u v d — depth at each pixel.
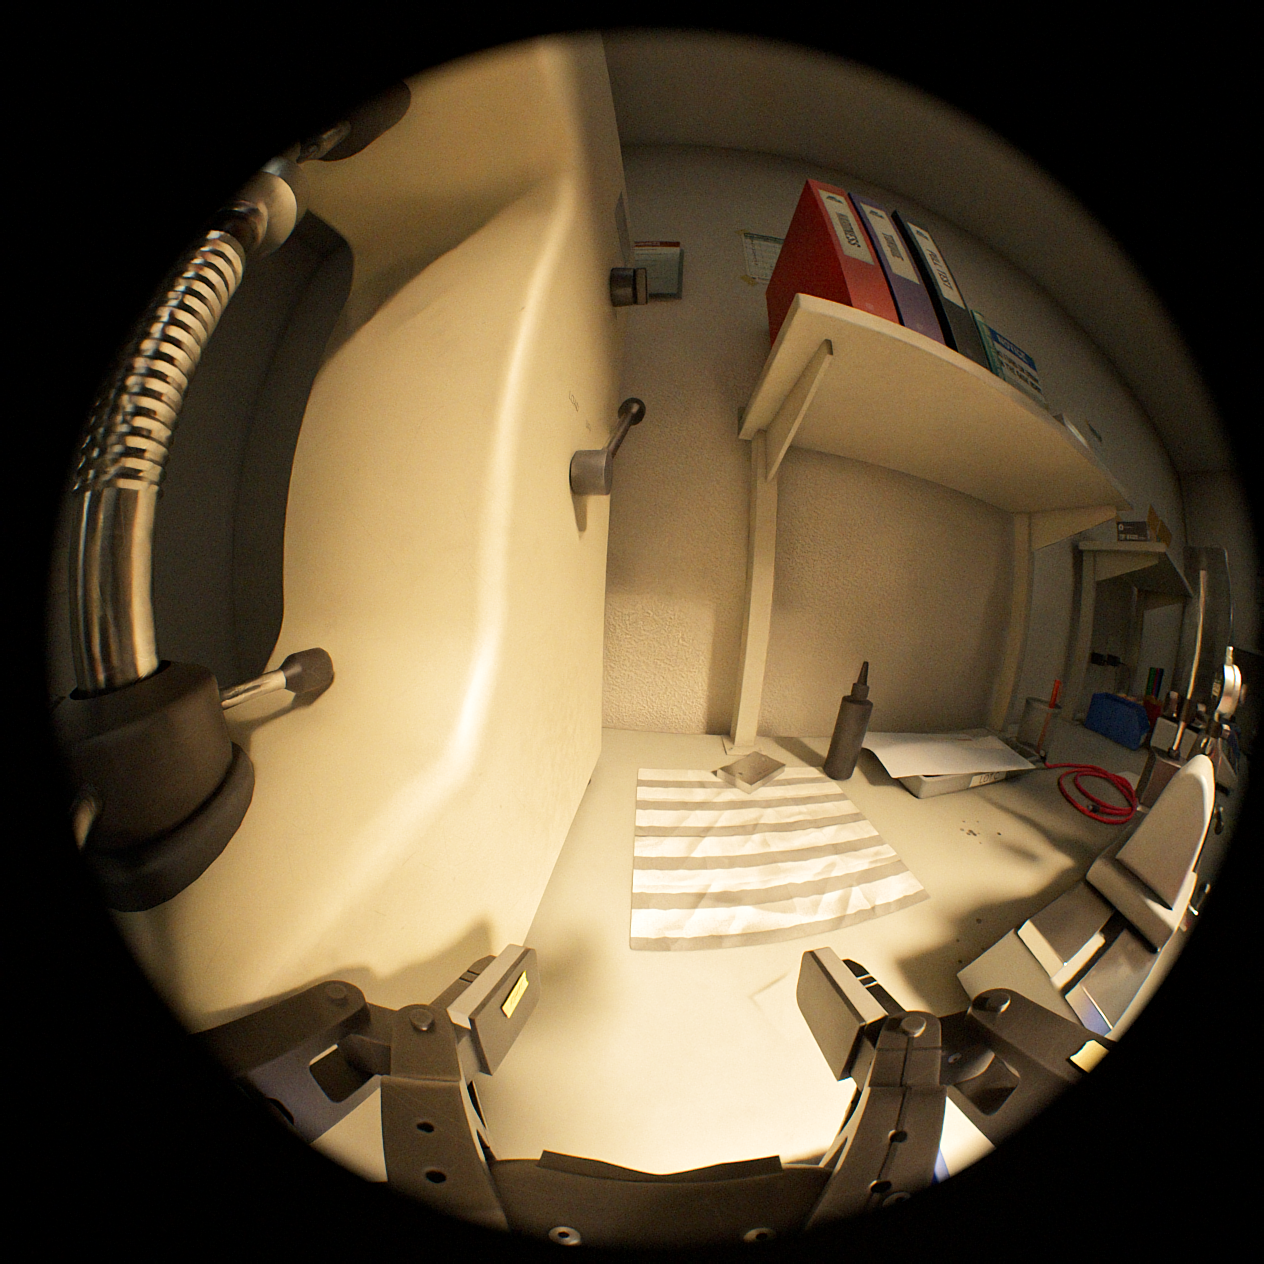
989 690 0.522
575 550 0.242
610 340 0.253
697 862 0.257
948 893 0.172
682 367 0.462
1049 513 0.334
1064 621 0.478
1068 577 0.459
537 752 0.187
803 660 0.533
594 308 0.188
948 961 0.110
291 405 0.477
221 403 0.312
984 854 0.199
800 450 0.477
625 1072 0.080
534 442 0.147
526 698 0.170
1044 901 0.108
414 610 0.136
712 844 0.281
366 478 0.126
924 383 0.206
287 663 0.095
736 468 0.489
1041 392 0.371
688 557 0.516
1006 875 0.161
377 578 0.134
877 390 0.249
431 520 0.129
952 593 0.497
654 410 0.478
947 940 0.128
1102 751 0.277
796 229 0.209
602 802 0.340
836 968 0.051
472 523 0.128
